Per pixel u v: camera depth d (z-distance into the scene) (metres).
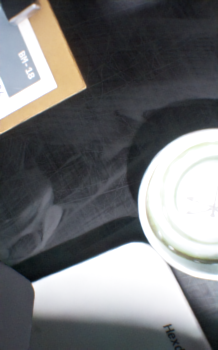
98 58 0.274
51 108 0.292
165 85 0.261
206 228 0.260
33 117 0.299
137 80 0.267
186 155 0.252
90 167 0.290
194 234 0.263
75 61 0.280
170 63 0.258
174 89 0.260
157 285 0.269
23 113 0.298
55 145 0.296
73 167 0.294
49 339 0.308
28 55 0.287
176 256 0.258
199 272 0.251
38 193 0.309
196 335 0.265
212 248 0.259
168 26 0.254
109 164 0.284
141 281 0.272
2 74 0.297
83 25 0.273
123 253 0.273
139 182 0.279
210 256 0.258
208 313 0.278
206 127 0.257
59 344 0.306
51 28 0.278
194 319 0.265
